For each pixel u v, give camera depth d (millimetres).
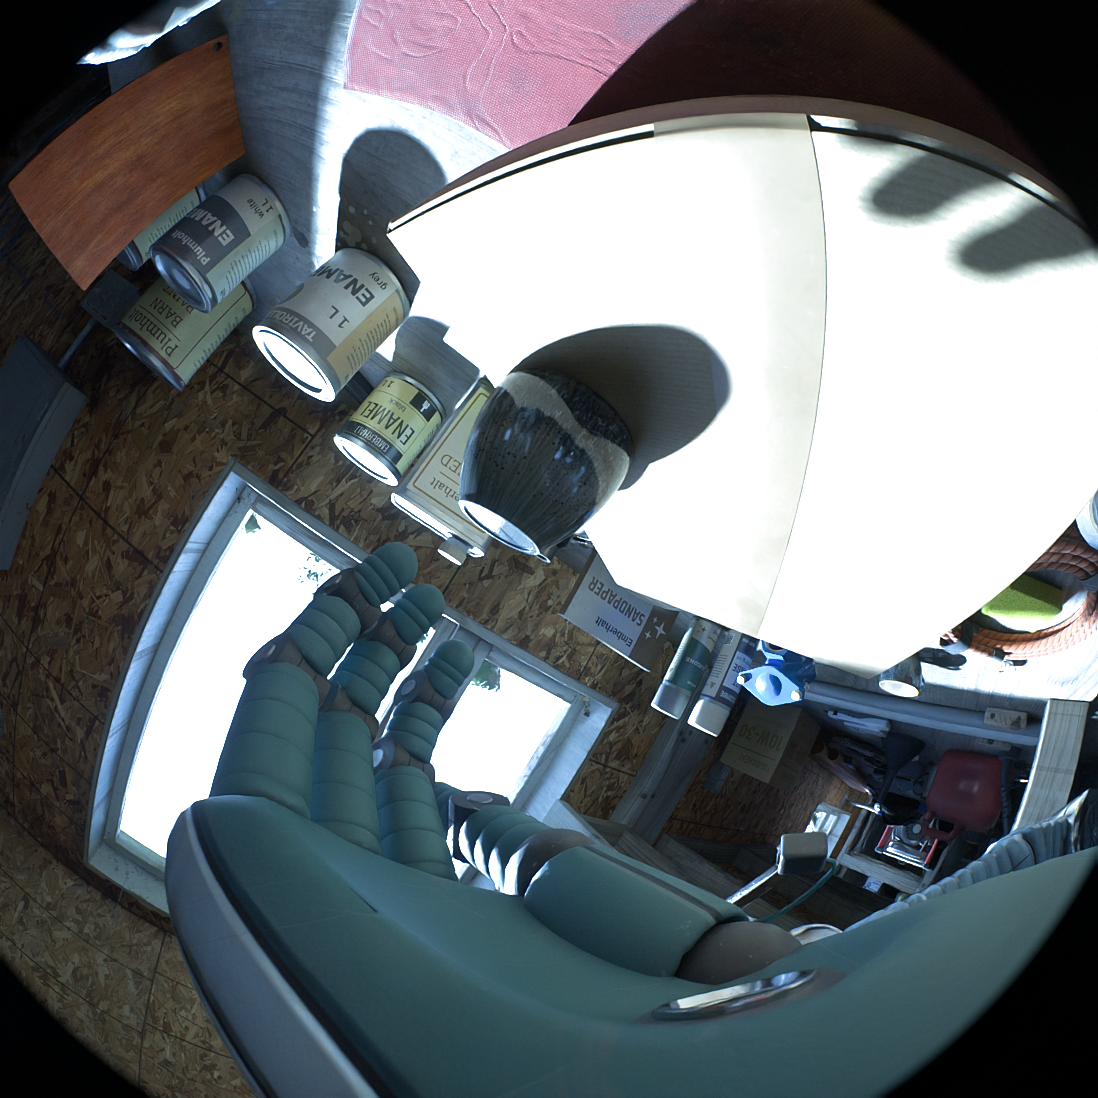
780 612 197
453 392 473
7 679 344
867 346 56
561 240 79
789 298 60
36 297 323
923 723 429
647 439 138
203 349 422
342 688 76
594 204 65
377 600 83
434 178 192
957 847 557
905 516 85
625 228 68
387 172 196
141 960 271
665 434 129
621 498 191
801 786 1518
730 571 190
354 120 150
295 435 688
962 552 74
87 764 444
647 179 53
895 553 100
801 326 64
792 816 1514
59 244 82
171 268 226
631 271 78
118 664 518
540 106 119
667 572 243
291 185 225
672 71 74
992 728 266
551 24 65
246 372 639
